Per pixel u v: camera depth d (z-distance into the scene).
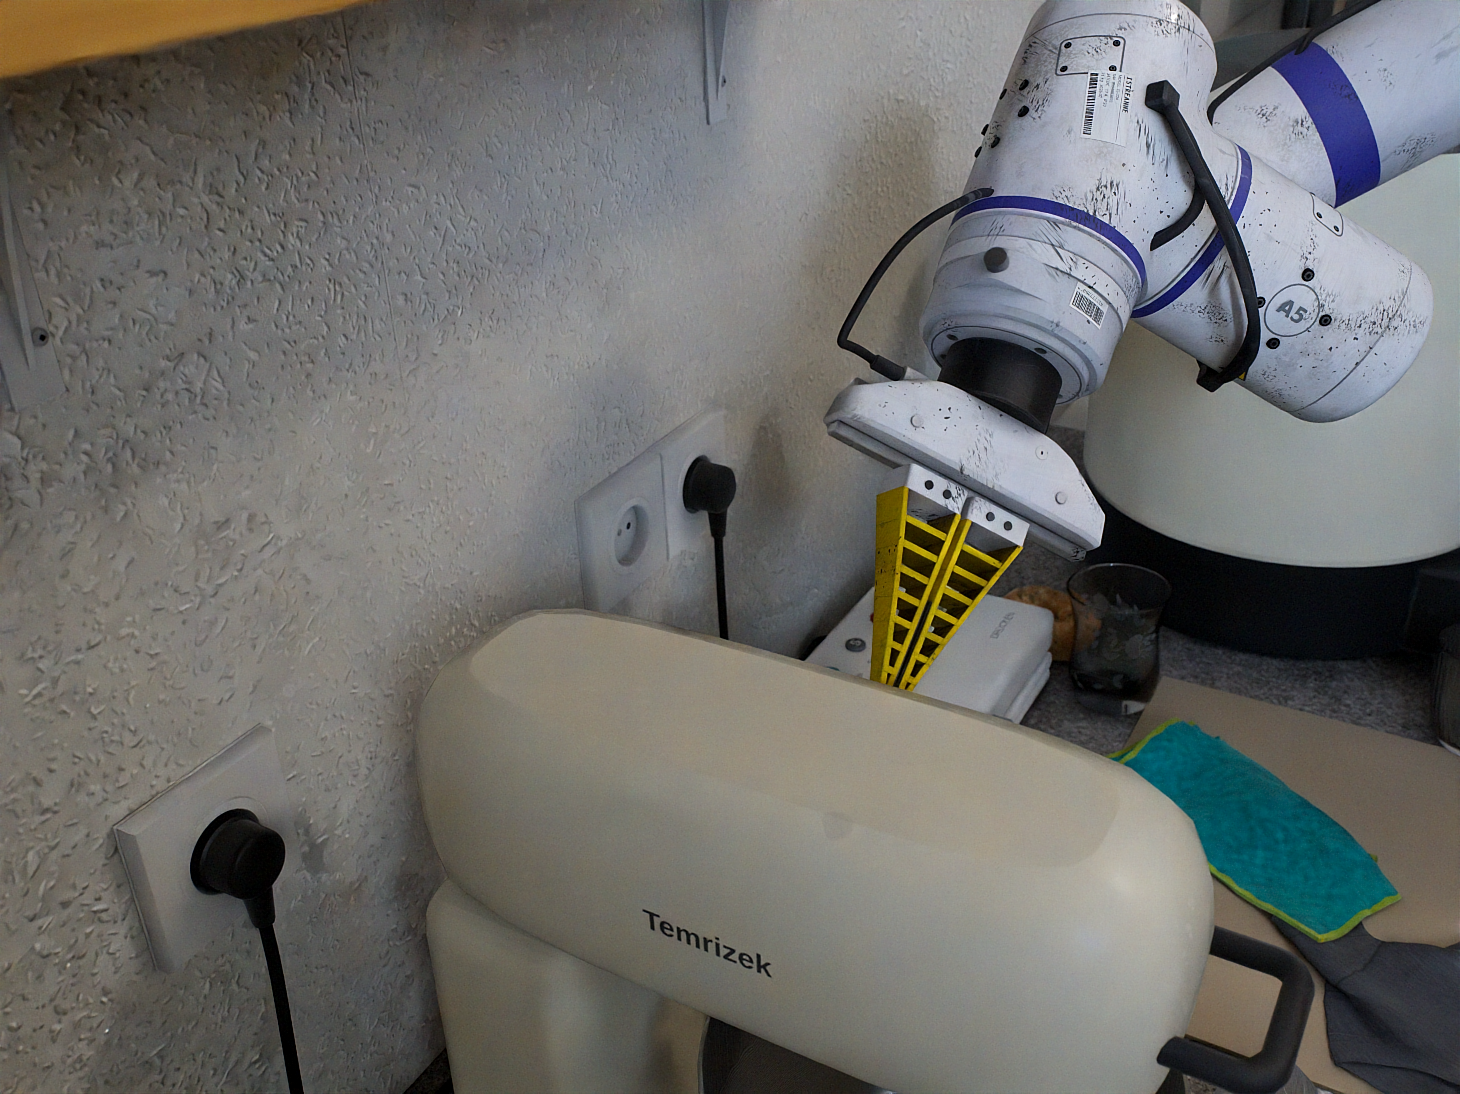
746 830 0.523
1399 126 0.828
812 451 1.158
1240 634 1.187
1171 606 1.214
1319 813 1.001
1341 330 0.730
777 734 0.562
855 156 1.109
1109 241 0.672
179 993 0.672
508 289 0.771
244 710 0.668
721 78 0.901
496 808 0.582
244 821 0.657
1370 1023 0.859
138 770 0.621
